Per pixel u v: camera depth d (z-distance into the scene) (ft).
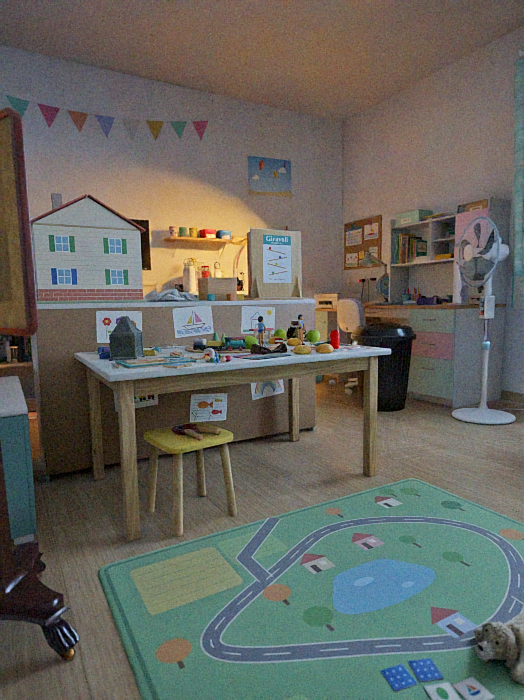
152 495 5.778
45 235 6.627
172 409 7.723
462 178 12.441
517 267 9.901
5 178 3.196
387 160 14.708
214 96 14.000
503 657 3.297
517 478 6.719
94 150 12.500
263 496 6.230
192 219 14.019
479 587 4.207
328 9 10.076
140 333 6.042
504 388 11.827
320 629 3.702
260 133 14.862
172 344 7.616
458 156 12.501
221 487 6.554
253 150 14.798
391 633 3.649
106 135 12.538
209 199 14.225
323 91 13.987
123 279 7.214
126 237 7.177
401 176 14.257
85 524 5.544
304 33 10.951
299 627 3.728
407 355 10.642
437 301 12.074
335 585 4.259
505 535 5.107
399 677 3.223
